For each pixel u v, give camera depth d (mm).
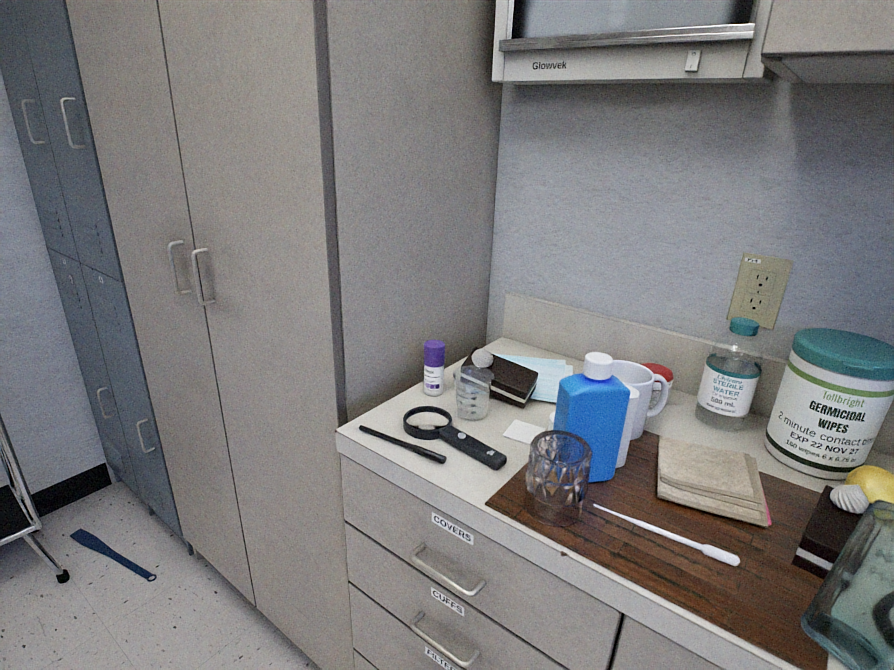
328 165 700
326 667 1204
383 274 844
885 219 682
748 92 735
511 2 823
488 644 703
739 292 818
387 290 862
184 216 974
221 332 1020
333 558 1011
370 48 700
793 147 722
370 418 805
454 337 1066
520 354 1038
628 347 947
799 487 666
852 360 623
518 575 623
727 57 666
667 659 522
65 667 1306
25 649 1345
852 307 734
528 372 845
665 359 910
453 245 977
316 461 938
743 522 605
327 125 681
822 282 748
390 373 929
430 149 853
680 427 801
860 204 694
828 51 449
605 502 634
